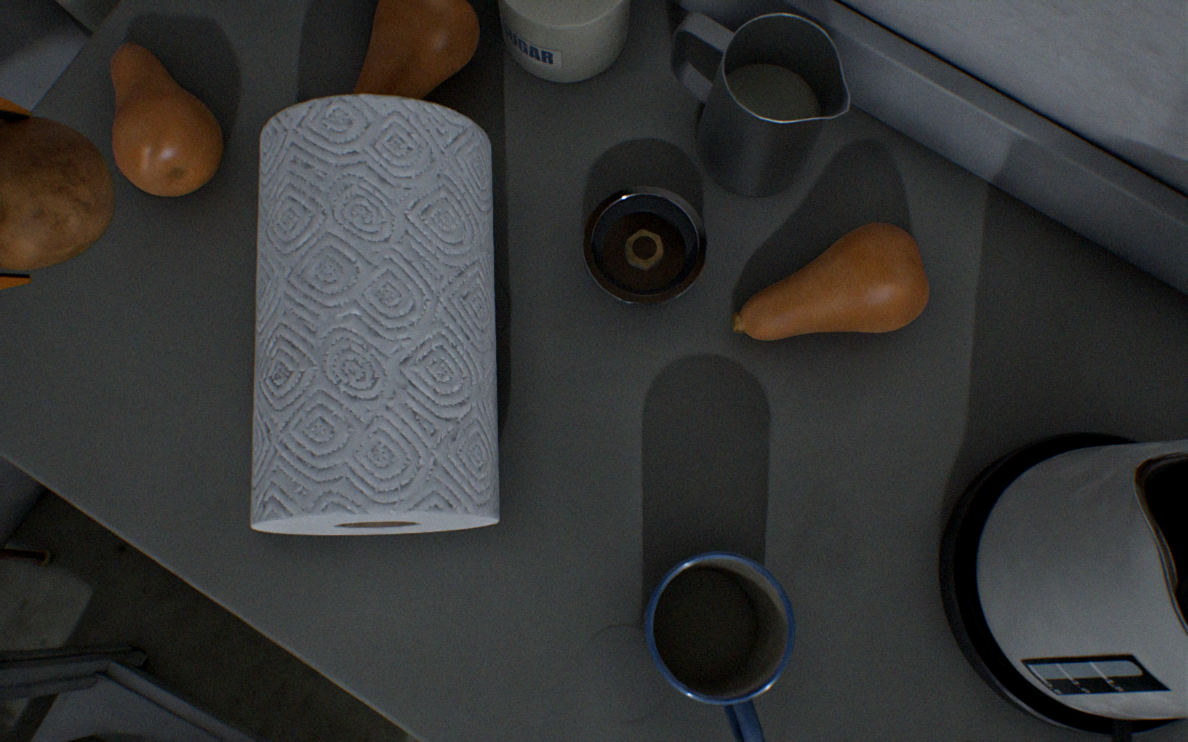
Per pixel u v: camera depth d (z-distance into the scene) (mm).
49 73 1114
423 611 666
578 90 742
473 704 655
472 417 586
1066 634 553
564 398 695
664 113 738
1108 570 507
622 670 659
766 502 682
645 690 657
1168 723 632
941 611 668
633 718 653
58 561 1557
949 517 680
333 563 672
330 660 660
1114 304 711
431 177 595
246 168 728
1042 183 693
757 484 684
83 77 742
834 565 673
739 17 724
